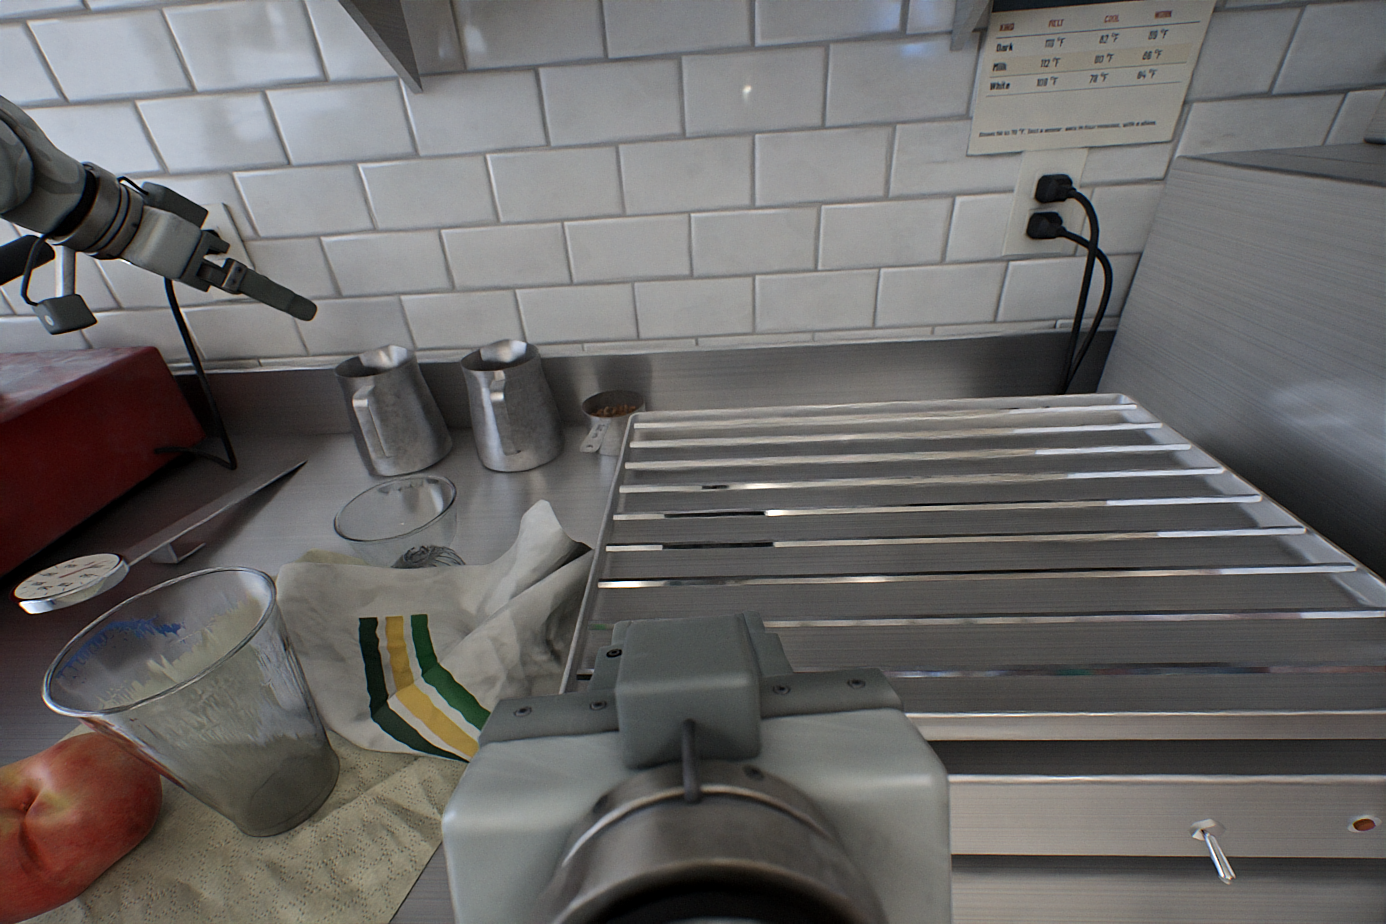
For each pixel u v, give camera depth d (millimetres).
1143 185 659
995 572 332
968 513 409
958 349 723
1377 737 258
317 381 780
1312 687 281
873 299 737
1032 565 362
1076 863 321
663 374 756
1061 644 311
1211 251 467
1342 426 373
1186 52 587
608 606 356
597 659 217
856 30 593
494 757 141
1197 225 480
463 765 391
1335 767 273
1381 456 351
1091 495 417
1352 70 595
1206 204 470
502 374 646
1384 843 294
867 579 336
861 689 159
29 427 595
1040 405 513
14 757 420
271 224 716
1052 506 383
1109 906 304
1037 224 660
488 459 702
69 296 443
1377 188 348
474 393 667
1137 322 552
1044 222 651
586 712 158
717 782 115
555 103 637
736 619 159
